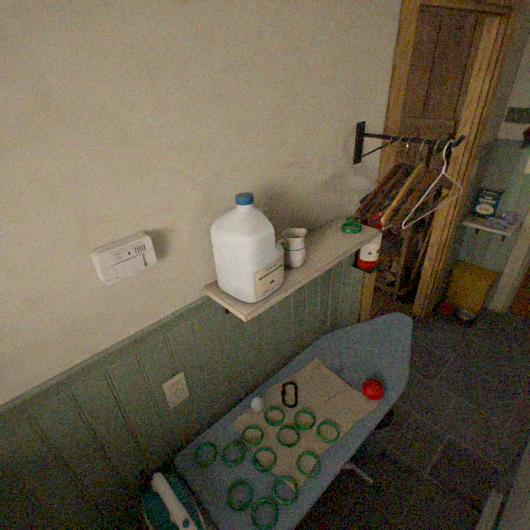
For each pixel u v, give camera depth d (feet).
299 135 3.121
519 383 7.132
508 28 5.603
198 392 3.468
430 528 5.048
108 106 1.933
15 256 1.883
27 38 1.590
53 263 2.037
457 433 6.275
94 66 1.816
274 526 2.769
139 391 2.895
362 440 3.372
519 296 9.609
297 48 2.727
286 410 3.685
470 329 8.579
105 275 2.177
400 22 3.522
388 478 5.673
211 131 2.463
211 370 3.484
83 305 2.267
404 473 5.728
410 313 9.235
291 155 3.147
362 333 4.644
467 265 9.002
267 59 2.566
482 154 7.313
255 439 3.418
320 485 3.017
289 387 3.943
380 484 5.599
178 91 2.184
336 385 3.930
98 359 2.466
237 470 3.167
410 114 8.710
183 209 2.544
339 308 5.102
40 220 1.904
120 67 1.903
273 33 2.519
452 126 8.030
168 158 2.308
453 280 9.089
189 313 2.950
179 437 3.522
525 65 6.757
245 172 2.834
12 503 2.432
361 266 4.699
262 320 3.794
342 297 5.029
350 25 3.054
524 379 7.218
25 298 1.999
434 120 8.263
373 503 5.375
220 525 2.796
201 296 3.004
